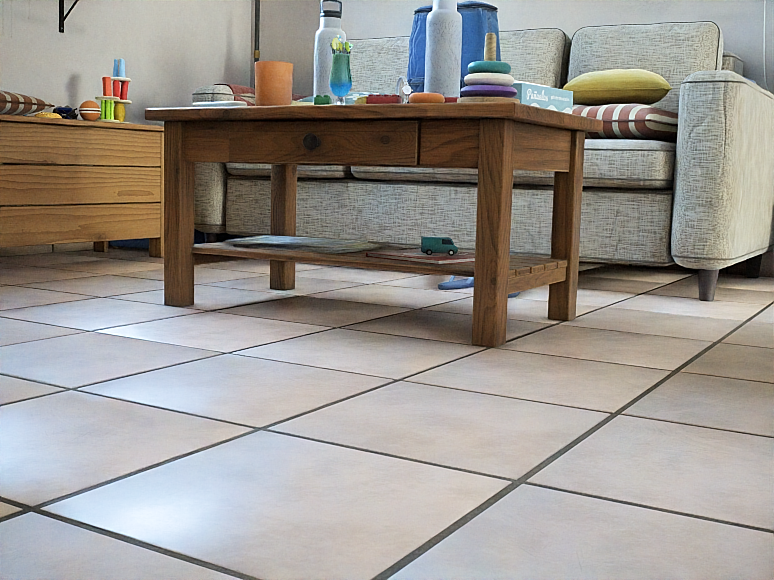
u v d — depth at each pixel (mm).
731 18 3109
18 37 3109
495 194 1668
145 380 1365
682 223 2399
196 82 3875
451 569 739
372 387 1364
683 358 1644
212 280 2603
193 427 1125
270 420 1167
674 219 2425
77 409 1191
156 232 3177
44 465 965
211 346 1641
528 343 1754
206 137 2020
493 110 1623
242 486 920
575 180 1993
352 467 990
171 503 867
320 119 1858
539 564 753
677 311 2235
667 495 925
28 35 3143
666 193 2435
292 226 2426
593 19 3352
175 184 2059
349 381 1396
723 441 1122
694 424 1201
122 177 3022
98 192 2940
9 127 2634
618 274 3066
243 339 1716
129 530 799
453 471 985
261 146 1940
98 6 3392
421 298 2346
